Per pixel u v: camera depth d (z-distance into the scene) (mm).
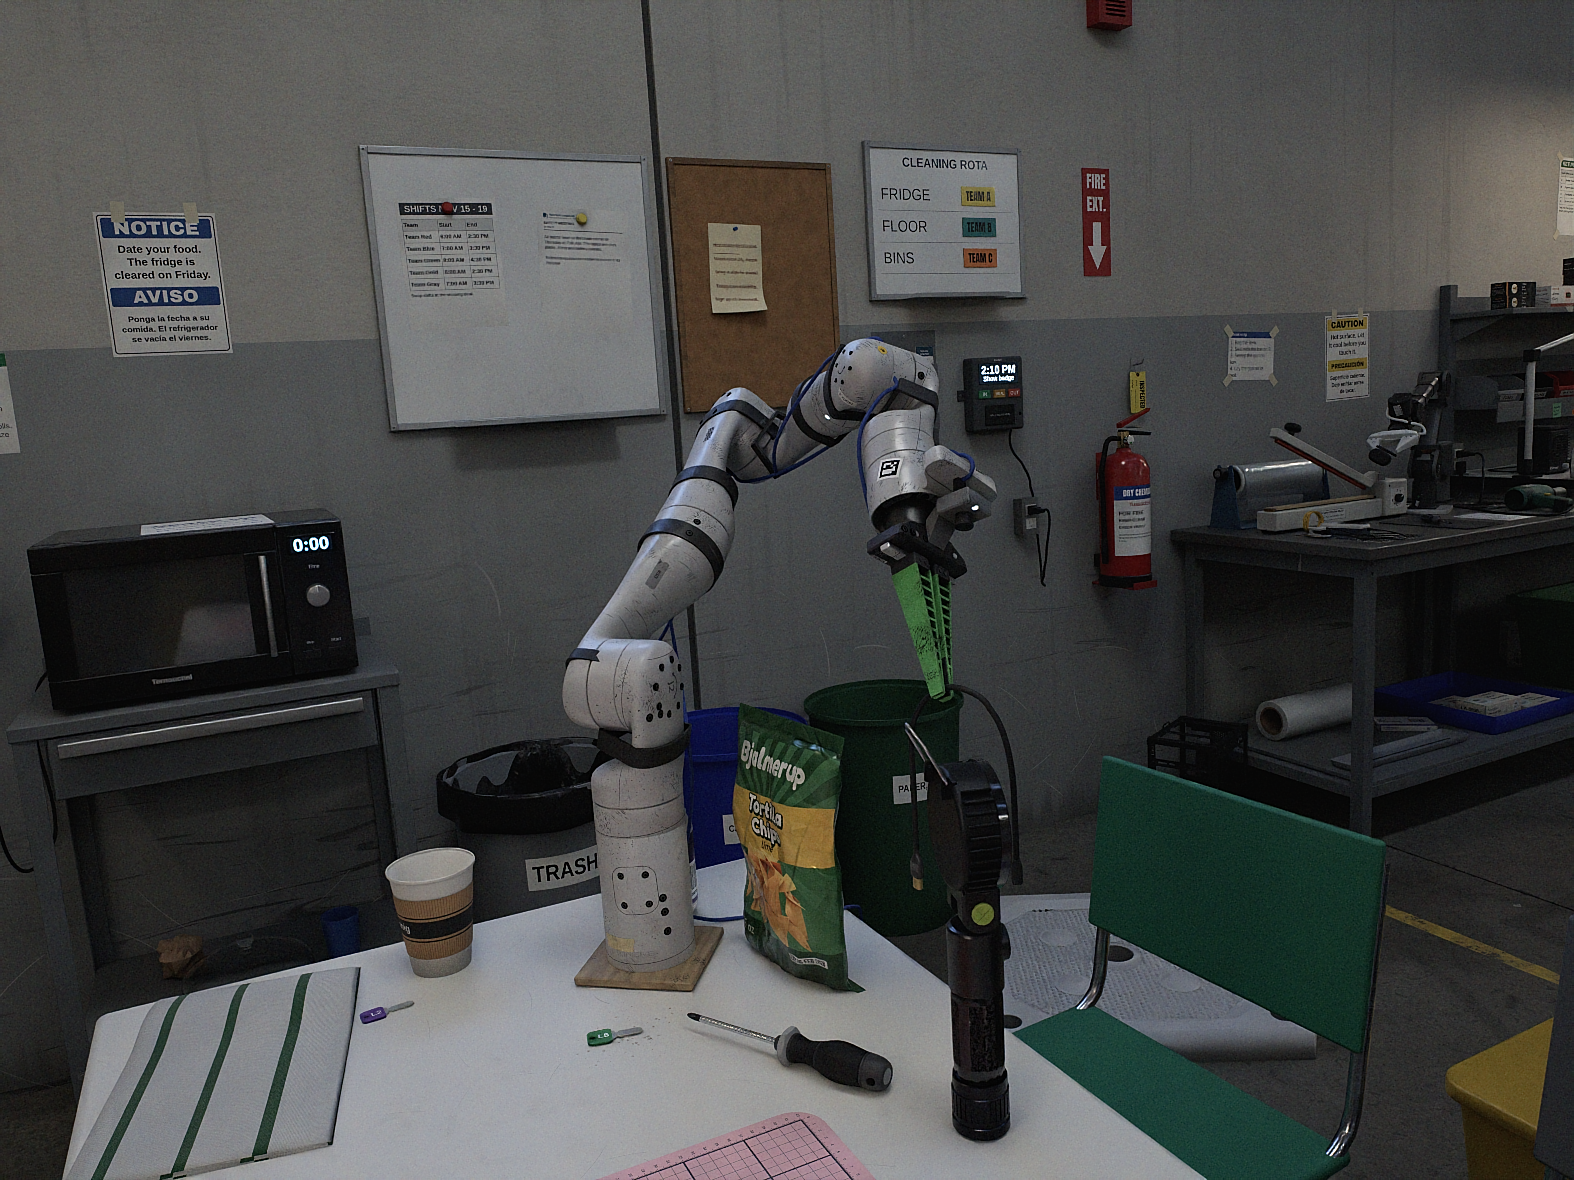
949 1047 995
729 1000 1098
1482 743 3342
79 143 2189
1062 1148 853
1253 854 1357
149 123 2236
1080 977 2413
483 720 2665
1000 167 3103
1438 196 3916
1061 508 3345
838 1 2851
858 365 1111
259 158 2327
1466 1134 1679
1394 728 3506
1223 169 3472
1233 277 3540
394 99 2427
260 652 2035
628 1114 928
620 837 1121
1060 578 3373
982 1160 845
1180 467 3533
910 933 2800
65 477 2242
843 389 1129
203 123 2276
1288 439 3299
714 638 2902
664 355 2757
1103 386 3362
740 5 2740
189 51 2251
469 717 2650
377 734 2132
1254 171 3529
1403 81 3776
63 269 2201
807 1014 1064
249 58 2299
